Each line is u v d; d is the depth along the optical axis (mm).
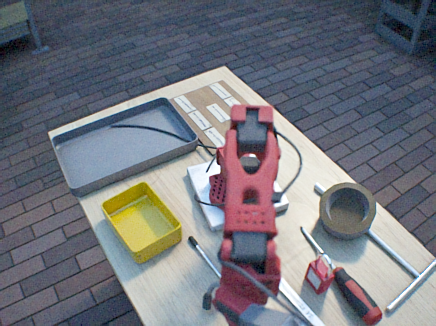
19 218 1434
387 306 572
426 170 1620
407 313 571
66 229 1408
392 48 2296
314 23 2472
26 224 1417
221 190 690
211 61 2143
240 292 421
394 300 577
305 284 610
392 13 2223
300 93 1960
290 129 850
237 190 433
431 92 2003
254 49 2233
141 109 869
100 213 698
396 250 649
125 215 692
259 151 479
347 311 578
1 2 2805
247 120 477
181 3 2647
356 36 2376
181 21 2469
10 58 2211
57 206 1478
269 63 2137
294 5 2648
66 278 1280
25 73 2092
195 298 594
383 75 2092
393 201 1516
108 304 1219
